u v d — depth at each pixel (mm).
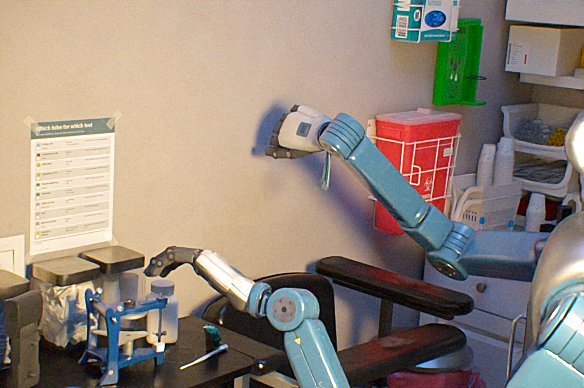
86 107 2155
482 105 3218
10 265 2081
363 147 2227
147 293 2395
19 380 1884
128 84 2228
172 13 2284
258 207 2634
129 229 2313
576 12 3142
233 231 2579
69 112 2124
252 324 2464
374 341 2267
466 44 3215
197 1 2334
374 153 2244
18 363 1874
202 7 2349
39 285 2118
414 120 2865
